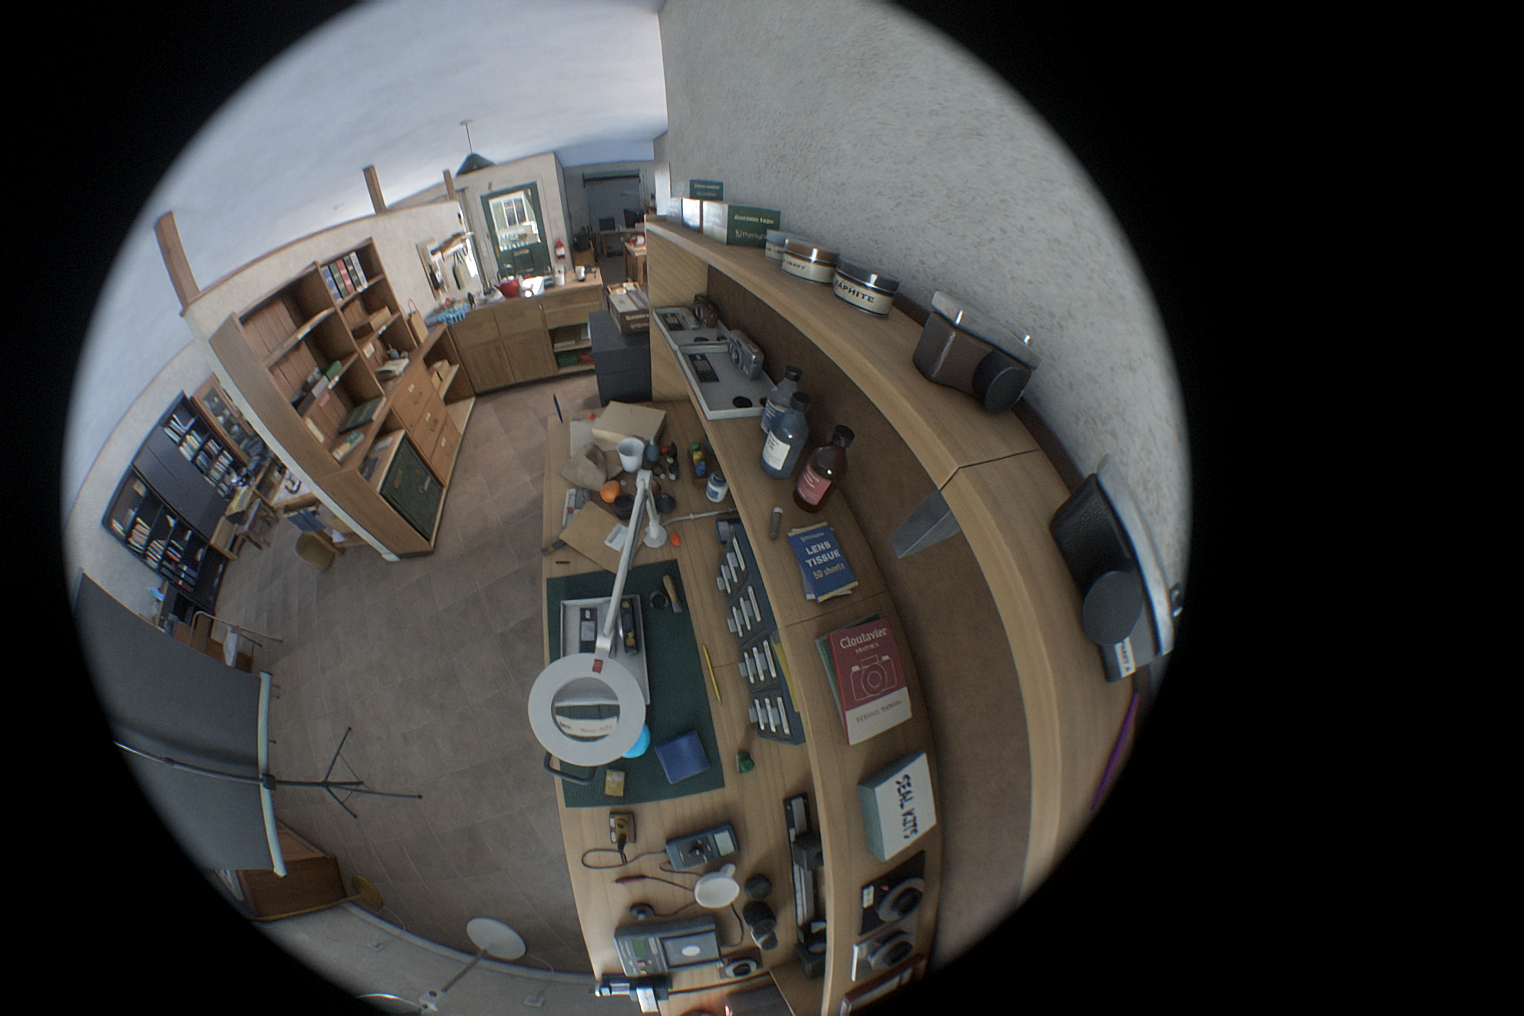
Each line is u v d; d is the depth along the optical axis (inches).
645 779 20.66
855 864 5.50
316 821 25.17
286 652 54.85
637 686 16.40
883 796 6.76
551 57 17.77
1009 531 3.26
